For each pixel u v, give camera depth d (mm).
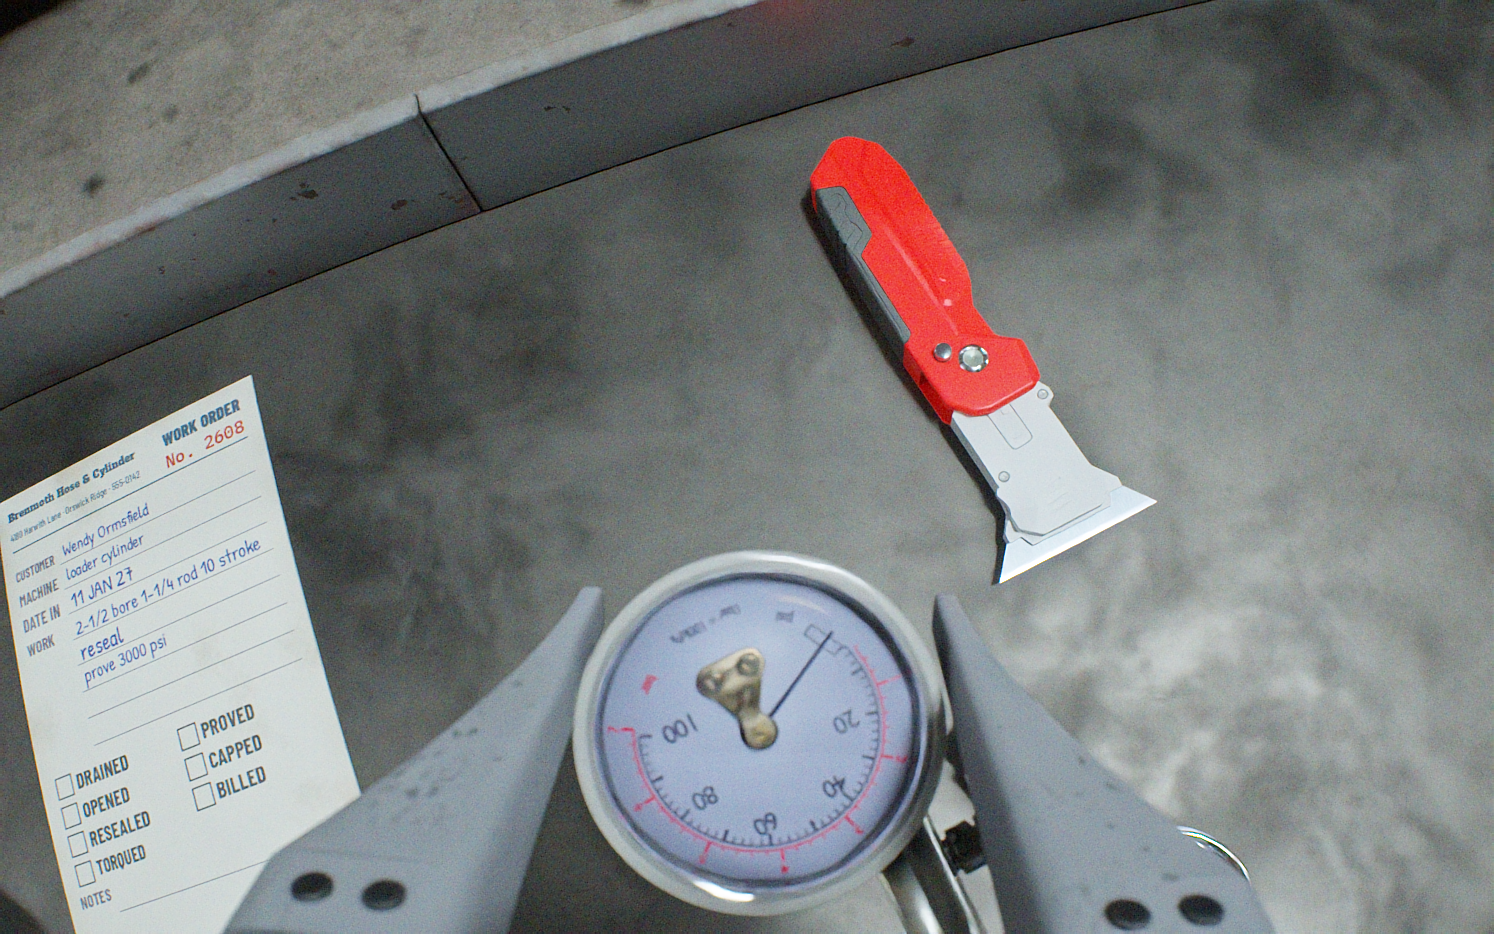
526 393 389
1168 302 372
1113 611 342
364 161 362
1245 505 347
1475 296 359
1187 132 393
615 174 414
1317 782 317
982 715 135
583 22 1516
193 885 346
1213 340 366
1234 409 358
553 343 394
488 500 378
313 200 372
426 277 409
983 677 145
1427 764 313
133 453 401
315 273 414
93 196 1543
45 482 403
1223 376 362
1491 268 362
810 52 382
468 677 360
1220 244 377
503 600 367
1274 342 363
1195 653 335
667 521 369
